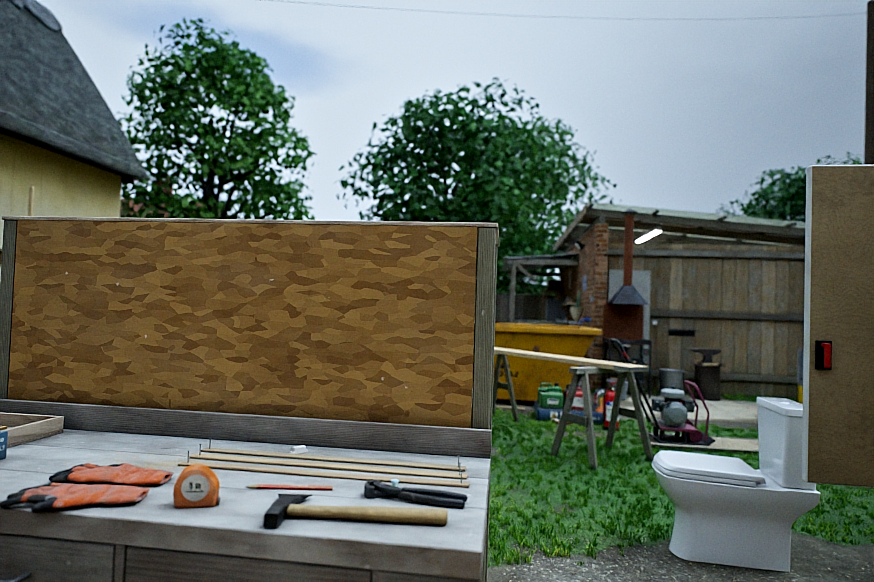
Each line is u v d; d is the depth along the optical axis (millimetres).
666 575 2611
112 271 1649
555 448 4673
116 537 965
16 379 1679
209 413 1543
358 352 1544
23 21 12377
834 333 2344
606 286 8856
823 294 2356
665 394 5326
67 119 11629
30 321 1679
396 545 901
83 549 972
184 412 1552
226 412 1588
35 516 986
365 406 1536
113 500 1012
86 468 1172
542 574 2578
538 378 7069
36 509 974
